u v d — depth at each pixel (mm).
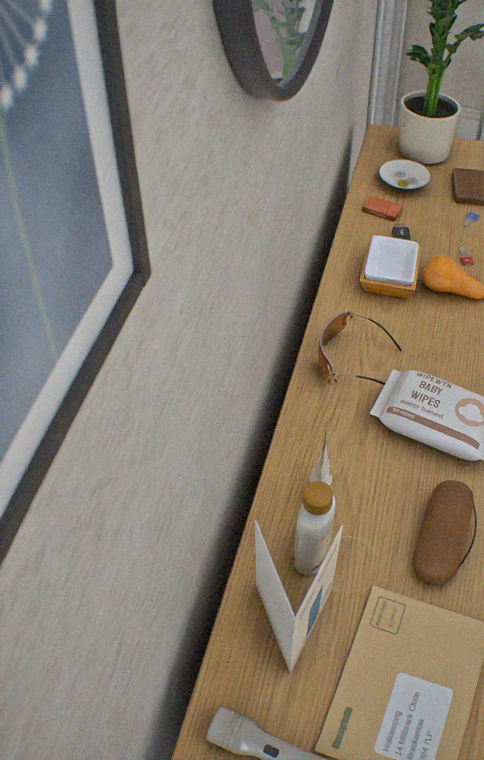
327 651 916
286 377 1422
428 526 991
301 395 1184
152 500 691
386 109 2983
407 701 868
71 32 335
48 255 365
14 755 470
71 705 568
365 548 1009
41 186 343
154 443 663
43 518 458
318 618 945
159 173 540
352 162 1869
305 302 1484
